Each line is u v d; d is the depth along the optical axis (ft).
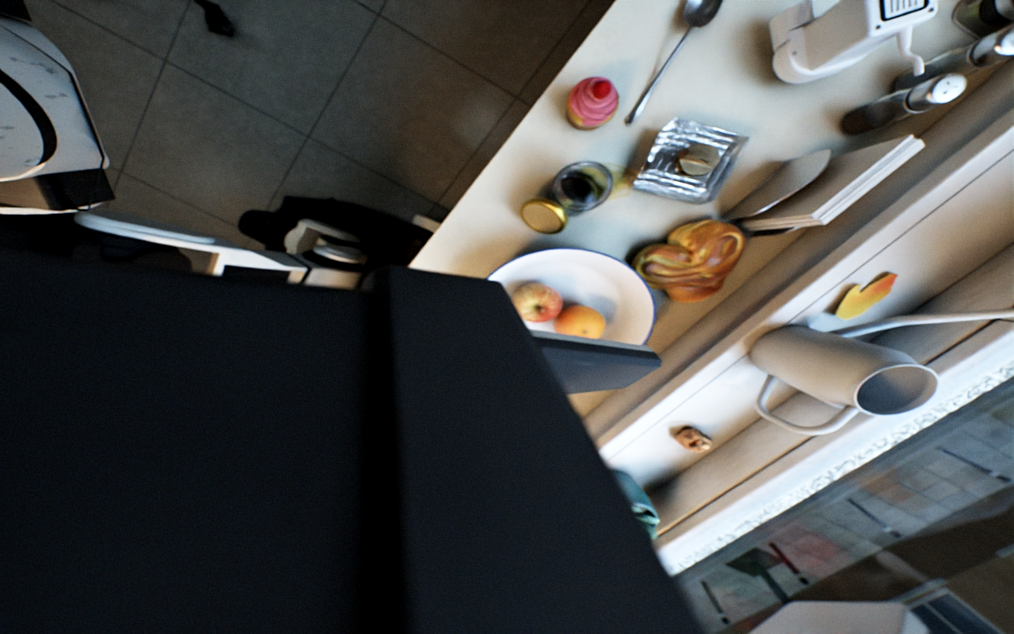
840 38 1.007
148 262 1.508
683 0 1.180
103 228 1.408
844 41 1.001
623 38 1.224
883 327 1.009
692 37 1.216
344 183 4.150
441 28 3.563
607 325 1.546
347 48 3.654
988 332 0.952
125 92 3.876
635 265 1.443
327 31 3.606
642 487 1.462
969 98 1.238
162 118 3.960
